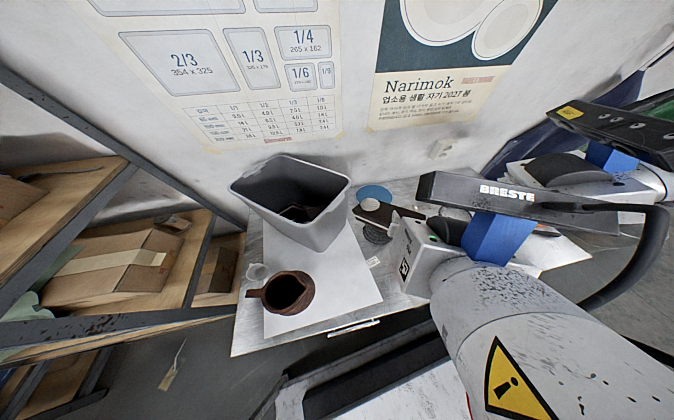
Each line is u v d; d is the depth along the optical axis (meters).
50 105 0.352
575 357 0.066
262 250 0.688
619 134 0.141
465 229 0.160
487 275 0.111
